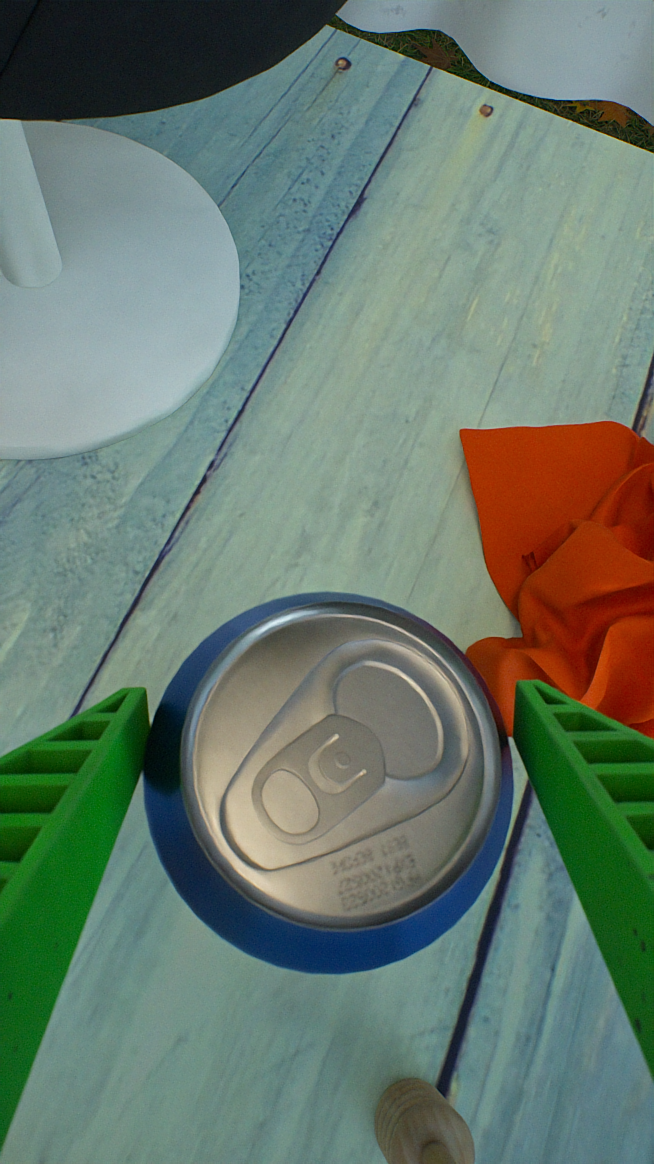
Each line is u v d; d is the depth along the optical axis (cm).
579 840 9.7
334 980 20.9
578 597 22.1
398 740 11.6
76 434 25.1
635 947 7.9
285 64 34.0
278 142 32.2
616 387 29.4
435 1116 17.8
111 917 20.9
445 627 25.0
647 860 7.9
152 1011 20.2
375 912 10.6
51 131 29.8
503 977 21.4
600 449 28.2
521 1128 20.1
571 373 29.4
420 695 11.9
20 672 23.0
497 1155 19.8
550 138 34.1
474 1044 20.7
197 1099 19.6
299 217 30.8
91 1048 19.7
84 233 28.2
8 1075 7.2
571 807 10.0
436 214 31.7
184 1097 19.6
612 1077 20.8
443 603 25.4
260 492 26.1
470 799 11.3
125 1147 19.0
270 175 31.5
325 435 27.2
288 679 11.7
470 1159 17.6
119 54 14.1
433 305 29.9
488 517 26.0
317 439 27.1
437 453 27.5
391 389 28.3
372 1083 20.1
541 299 30.6
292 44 16.2
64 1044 19.7
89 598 24.1
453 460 27.4
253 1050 20.1
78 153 29.5
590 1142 20.2
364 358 28.6
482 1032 20.8
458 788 11.4
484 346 29.5
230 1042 20.1
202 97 16.0
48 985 8.2
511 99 34.8
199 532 25.3
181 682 12.4
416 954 21.4
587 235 32.2
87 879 9.6
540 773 11.4
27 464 25.6
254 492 26.1
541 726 11.3
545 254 31.6
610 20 32.1
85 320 26.8
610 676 22.9
